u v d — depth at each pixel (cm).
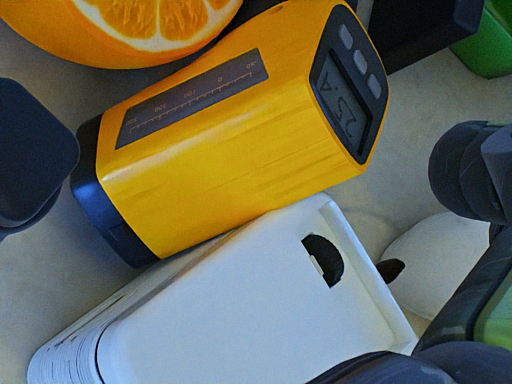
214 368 34.7
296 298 36.9
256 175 36.3
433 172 15.2
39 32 36.2
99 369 33.8
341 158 36.0
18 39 40.7
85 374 34.6
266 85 35.3
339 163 36.2
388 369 8.5
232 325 35.4
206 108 36.1
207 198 36.9
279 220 37.3
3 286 38.3
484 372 8.7
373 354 8.8
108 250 40.7
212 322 35.0
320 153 35.9
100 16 35.6
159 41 37.3
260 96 35.2
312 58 35.4
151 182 36.6
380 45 48.5
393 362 8.5
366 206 47.7
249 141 35.7
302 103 35.0
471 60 52.1
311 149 35.8
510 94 54.1
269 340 36.0
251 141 35.7
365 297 39.7
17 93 26.0
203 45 38.6
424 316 47.6
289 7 38.1
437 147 15.3
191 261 36.8
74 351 35.3
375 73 38.5
